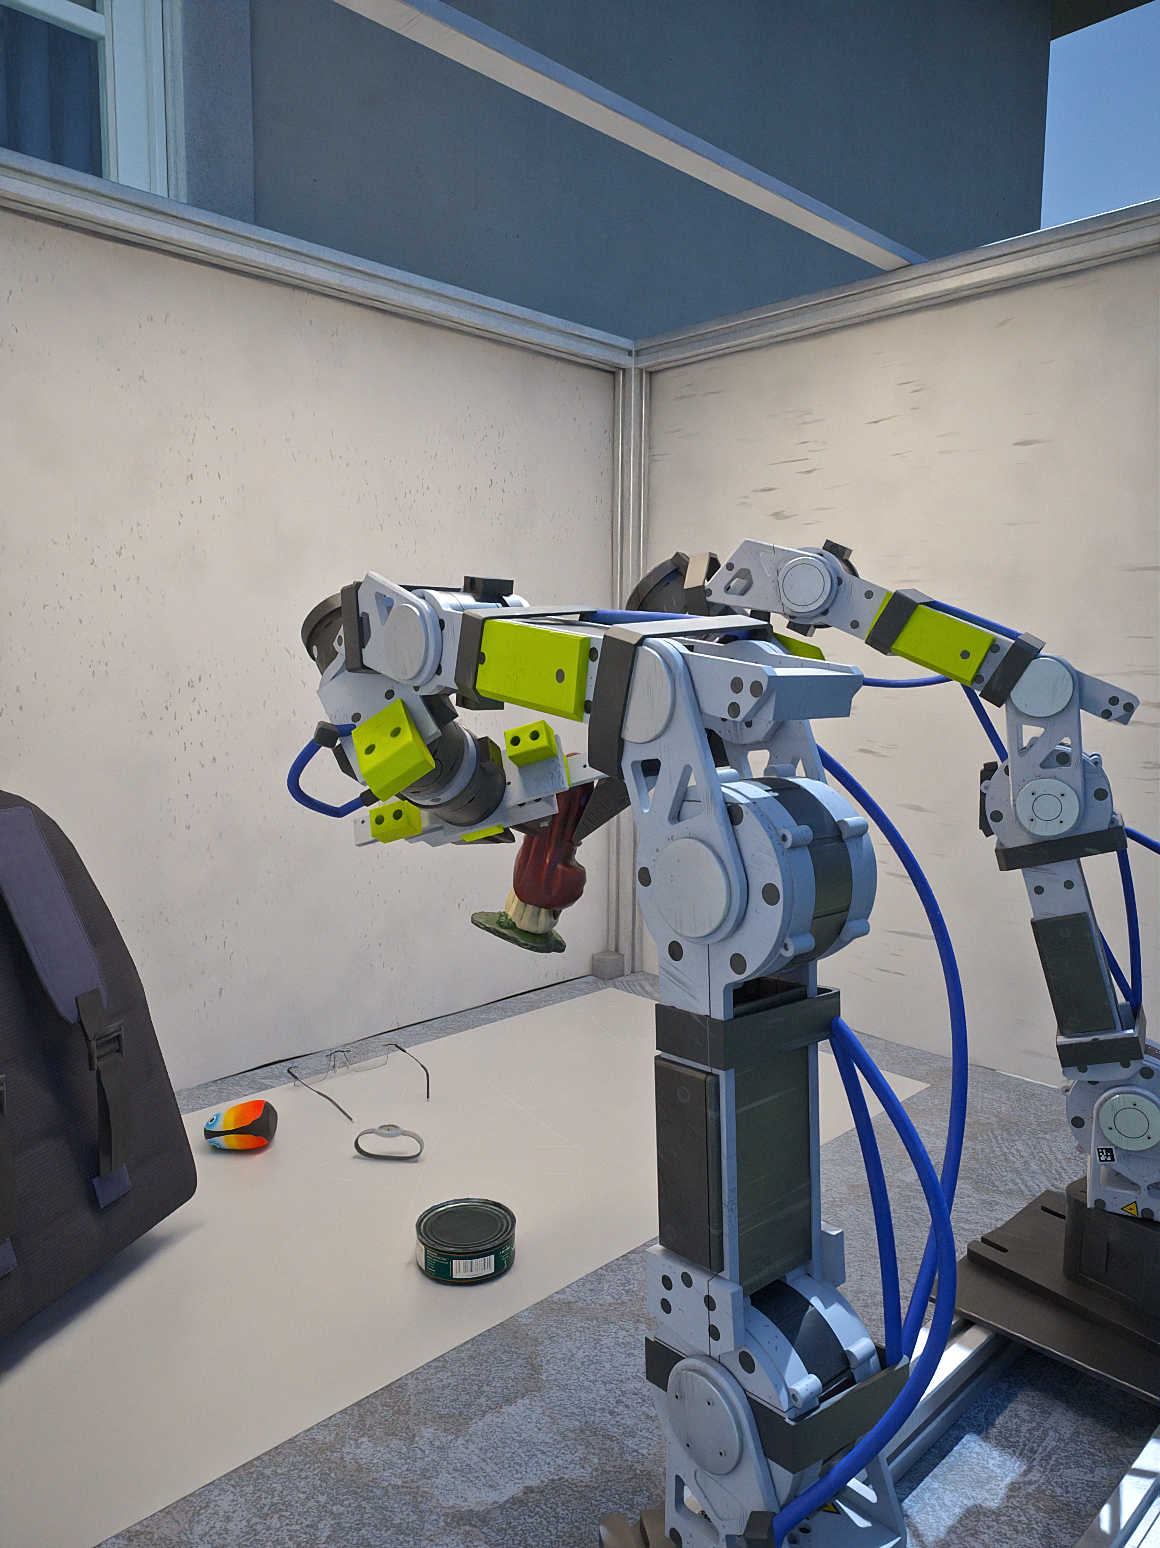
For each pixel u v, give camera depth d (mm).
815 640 1519
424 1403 754
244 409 1278
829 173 2193
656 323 1875
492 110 1593
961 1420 741
